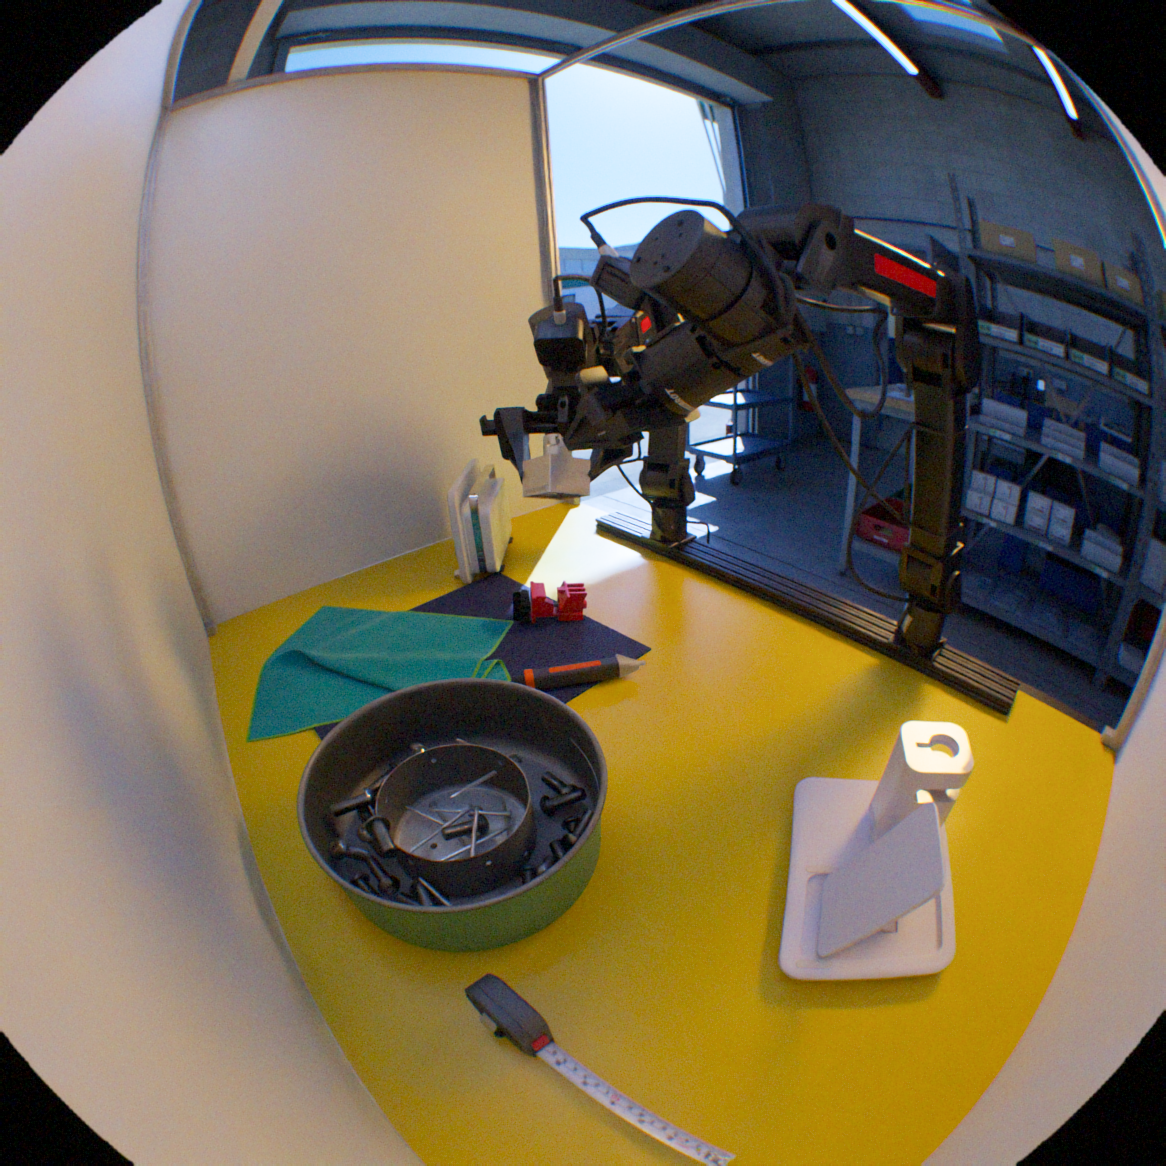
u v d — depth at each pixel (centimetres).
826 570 254.5
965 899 32.0
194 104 38.4
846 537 239.1
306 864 42.2
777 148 344.7
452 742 55.3
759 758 52.2
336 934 35.8
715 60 228.6
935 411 44.5
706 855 42.7
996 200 239.4
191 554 75.1
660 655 69.4
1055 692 151.1
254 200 59.1
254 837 44.3
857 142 316.2
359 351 83.5
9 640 10.7
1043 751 43.6
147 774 23.3
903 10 89.2
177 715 37.5
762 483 375.9
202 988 14.1
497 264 91.9
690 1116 21.5
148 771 23.7
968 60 114.3
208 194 52.9
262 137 52.9
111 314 34.7
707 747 54.4
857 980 28.9
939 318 38.2
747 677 64.0
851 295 417.2
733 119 304.6
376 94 60.3
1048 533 160.8
